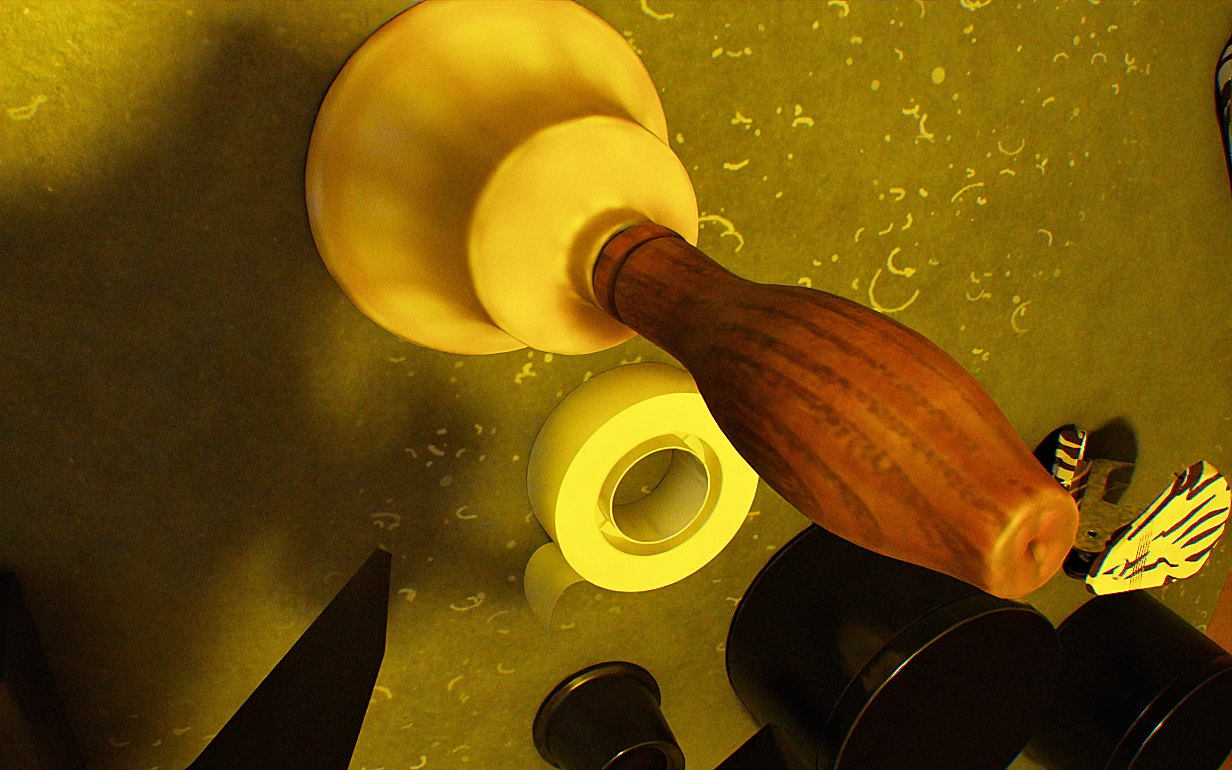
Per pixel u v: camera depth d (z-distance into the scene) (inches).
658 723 11.60
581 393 10.43
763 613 12.07
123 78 8.02
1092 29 11.04
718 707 13.12
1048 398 13.06
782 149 10.28
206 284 8.90
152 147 8.31
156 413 9.19
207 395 9.28
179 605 10.00
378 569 3.90
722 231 10.41
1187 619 16.73
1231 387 14.58
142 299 8.76
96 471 9.20
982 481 4.10
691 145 9.93
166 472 9.43
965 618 10.50
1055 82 11.13
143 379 9.03
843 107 10.33
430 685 11.40
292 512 10.02
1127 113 11.70
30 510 9.12
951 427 4.29
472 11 8.44
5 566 9.23
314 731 2.98
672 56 9.51
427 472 10.35
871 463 4.41
